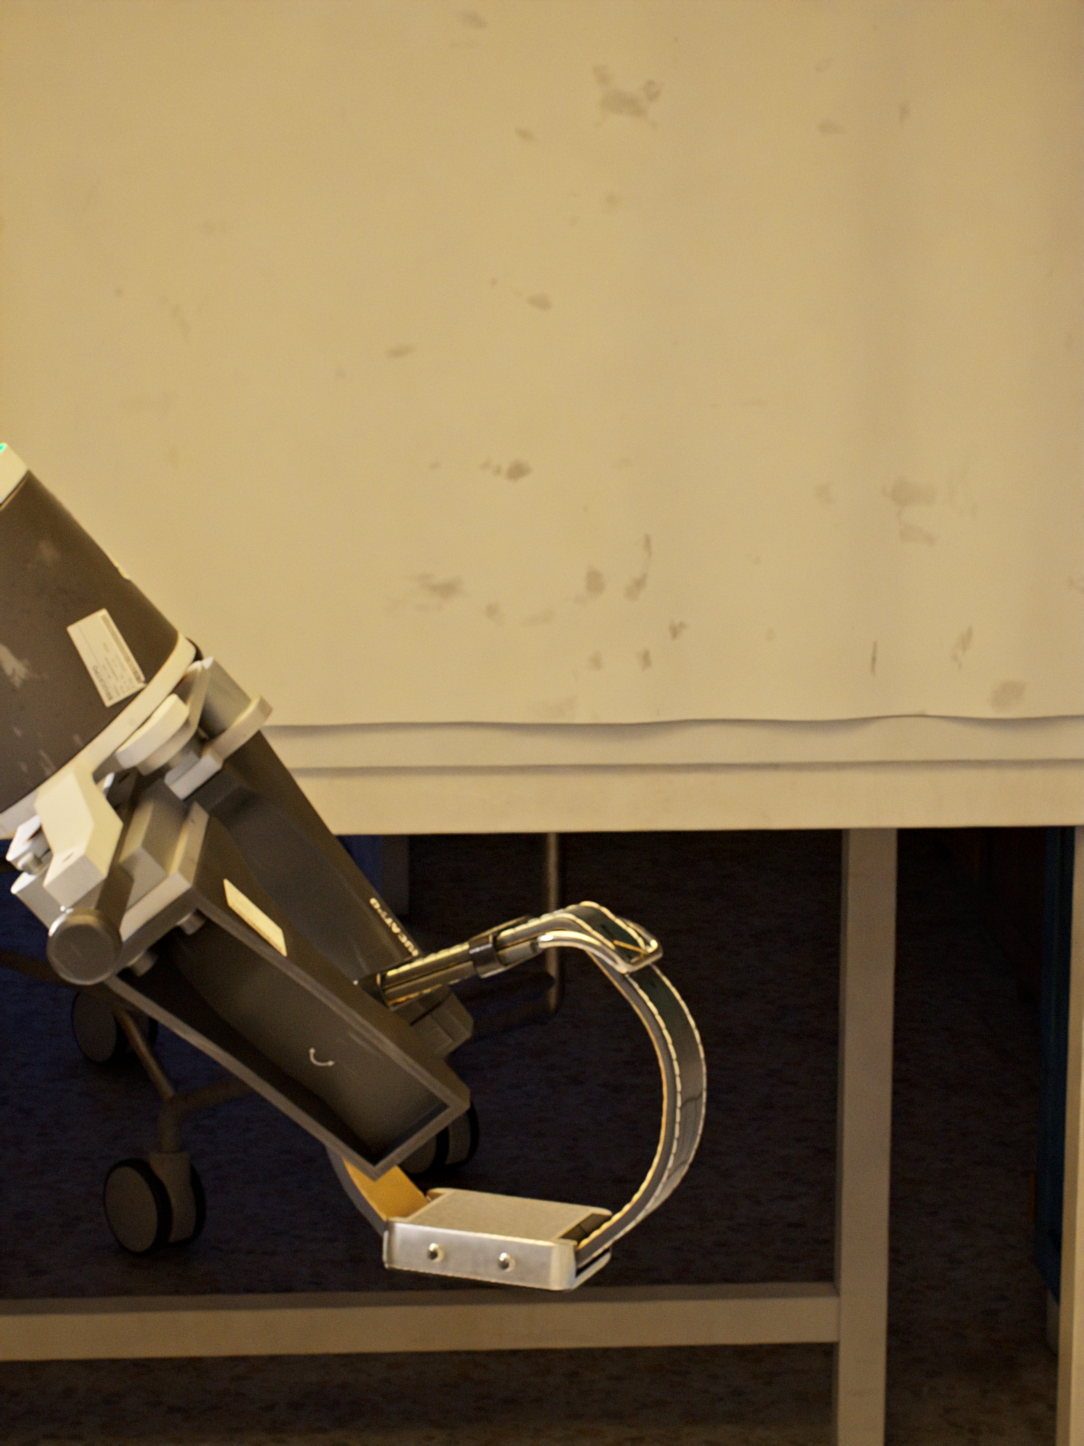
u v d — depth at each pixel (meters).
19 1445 3.334
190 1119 4.310
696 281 1.992
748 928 5.211
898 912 5.306
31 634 0.694
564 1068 4.522
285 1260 3.827
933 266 2.006
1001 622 2.037
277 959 0.692
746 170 1.984
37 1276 3.777
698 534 2.021
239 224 1.966
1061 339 2.010
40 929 5.194
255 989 0.712
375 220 1.973
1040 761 2.078
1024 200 1.991
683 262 1.989
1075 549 2.037
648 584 2.018
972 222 1.998
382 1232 0.737
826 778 2.072
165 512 2.001
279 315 1.976
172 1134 3.800
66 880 0.665
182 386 1.986
